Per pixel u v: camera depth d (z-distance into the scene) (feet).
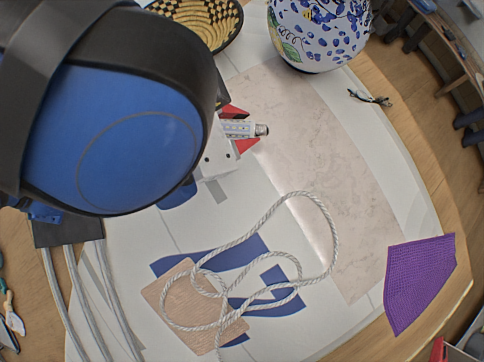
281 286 1.241
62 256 1.289
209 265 1.300
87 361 1.094
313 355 1.181
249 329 1.229
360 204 1.351
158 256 1.306
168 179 0.270
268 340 1.212
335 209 1.347
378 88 1.497
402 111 1.469
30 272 1.245
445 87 3.277
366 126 1.438
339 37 0.915
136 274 1.284
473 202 3.328
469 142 3.242
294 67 1.466
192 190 0.671
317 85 1.486
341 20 0.827
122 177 0.208
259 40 1.552
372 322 1.214
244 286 1.279
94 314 1.218
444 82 3.838
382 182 1.376
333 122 1.438
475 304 2.835
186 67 0.200
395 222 1.327
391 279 1.256
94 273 1.275
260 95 1.467
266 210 1.353
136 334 1.205
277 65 1.508
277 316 1.244
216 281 1.284
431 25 2.565
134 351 1.121
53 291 1.177
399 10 3.718
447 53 3.195
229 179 1.381
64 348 1.125
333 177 1.379
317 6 0.806
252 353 1.194
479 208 3.298
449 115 3.674
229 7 1.319
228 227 1.336
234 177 1.382
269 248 1.317
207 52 0.244
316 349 1.190
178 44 0.187
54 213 1.165
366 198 1.357
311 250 1.312
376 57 3.852
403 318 1.195
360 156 1.401
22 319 1.131
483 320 2.205
